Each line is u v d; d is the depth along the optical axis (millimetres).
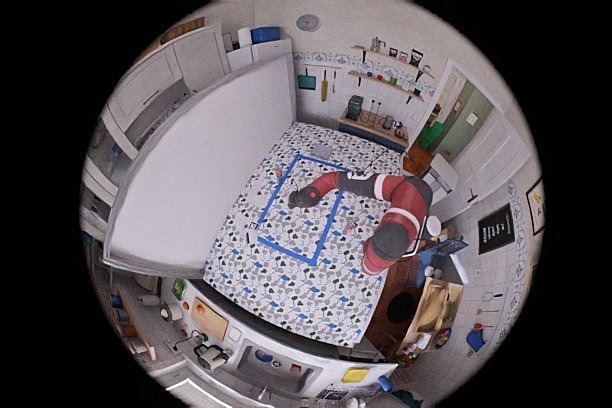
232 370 479
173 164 477
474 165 963
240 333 641
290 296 861
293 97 1201
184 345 452
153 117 413
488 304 339
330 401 362
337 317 800
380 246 326
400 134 1338
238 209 1106
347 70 1137
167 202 505
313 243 1006
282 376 605
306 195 584
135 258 301
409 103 1168
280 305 834
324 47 915
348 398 346
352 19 437
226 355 490
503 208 508
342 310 819
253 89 739
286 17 505
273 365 658
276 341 658
